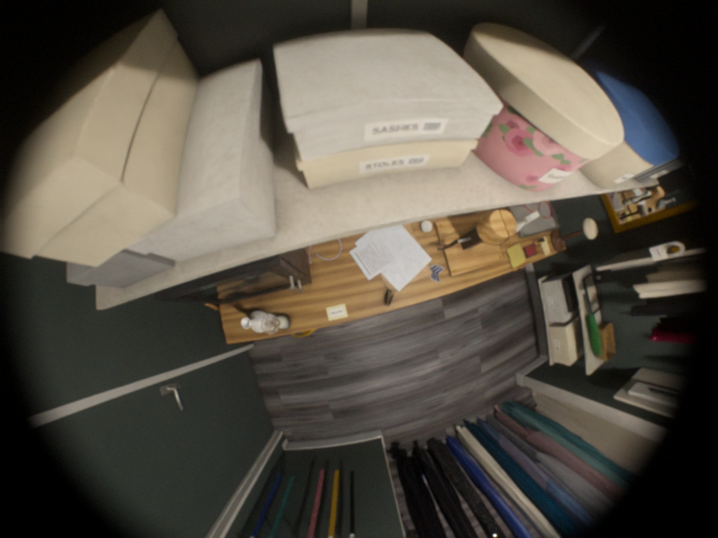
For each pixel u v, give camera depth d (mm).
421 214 297
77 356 312
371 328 1753
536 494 590
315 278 917
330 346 1729
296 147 234
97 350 384
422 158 280
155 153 139
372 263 923
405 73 171
